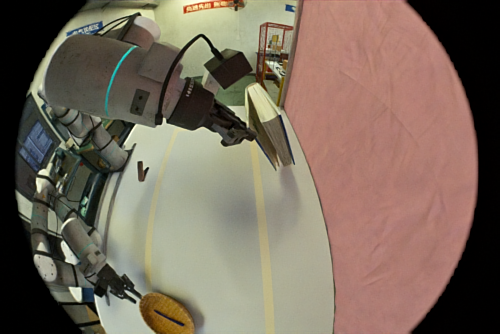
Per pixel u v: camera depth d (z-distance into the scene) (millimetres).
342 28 187
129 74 69
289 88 790
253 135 253
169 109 133
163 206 512
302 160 678
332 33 245
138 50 66
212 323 247
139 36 89
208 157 670
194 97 138
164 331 156
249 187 584
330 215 460
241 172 626
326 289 321
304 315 262
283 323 249
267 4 1518
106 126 985
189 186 575
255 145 724
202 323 241
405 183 147
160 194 543
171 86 106
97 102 62
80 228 155
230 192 568
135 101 91
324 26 258
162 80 91
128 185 553
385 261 154
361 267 233
